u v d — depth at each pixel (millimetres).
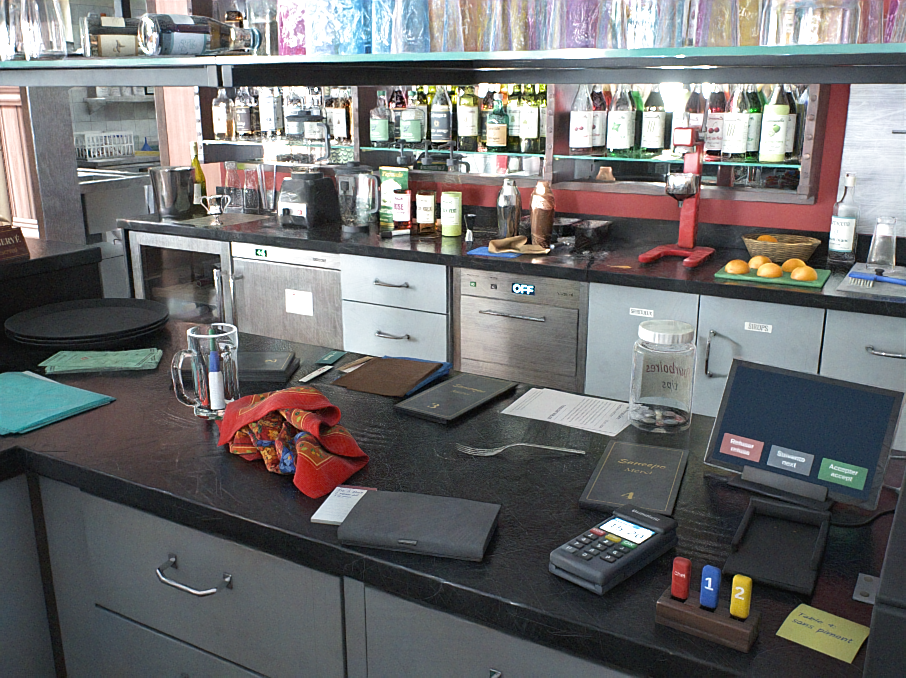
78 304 2206
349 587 1173
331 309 3385
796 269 2575
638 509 1136
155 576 1378
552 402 1616
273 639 1272
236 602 1293
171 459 1378
